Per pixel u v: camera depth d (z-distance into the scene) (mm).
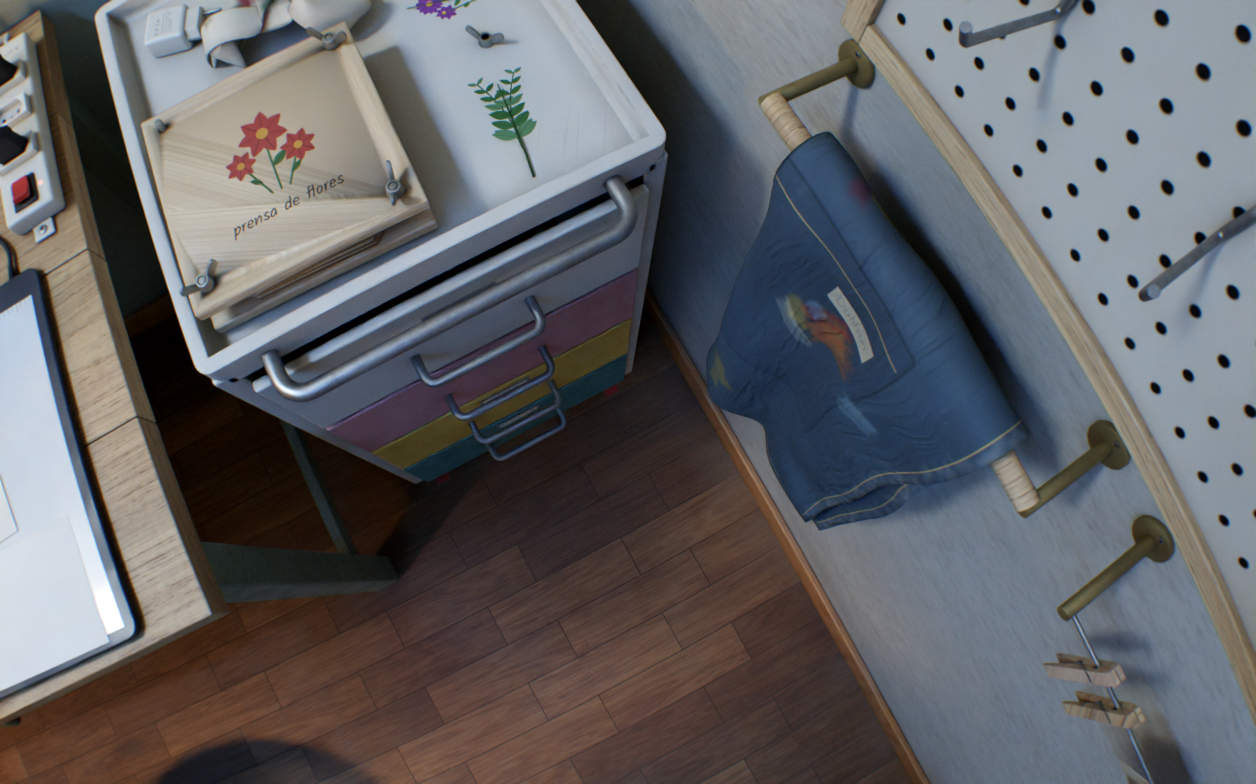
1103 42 260
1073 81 286
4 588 513
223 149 532
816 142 433
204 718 1184
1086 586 385
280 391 529
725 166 756
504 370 833
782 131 448
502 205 548
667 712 1196
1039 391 451
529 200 549
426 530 1272
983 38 255
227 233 514
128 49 618
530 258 598
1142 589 422
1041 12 283
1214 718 383
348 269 551
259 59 610
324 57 551
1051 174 327
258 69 550
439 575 1253
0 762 1143
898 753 1153
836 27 467
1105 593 464
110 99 863
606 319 853
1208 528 316
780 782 1163
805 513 745
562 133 587
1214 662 370
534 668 1215
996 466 397
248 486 1289
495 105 593
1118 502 416
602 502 1284
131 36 622
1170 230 273
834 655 1217
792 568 1255
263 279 505
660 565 1258
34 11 684
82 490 535
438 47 609
